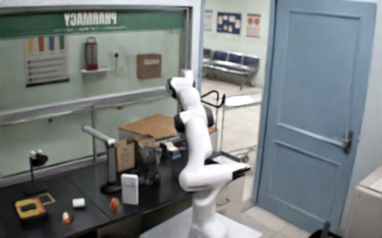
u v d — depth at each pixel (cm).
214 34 1002.3
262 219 340.0
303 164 313.3
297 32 297.7
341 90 273.9
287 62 311.5
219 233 167.5
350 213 233.1
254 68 899.7
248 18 900.3
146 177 207.7
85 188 198.9
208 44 1026.9
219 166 167.4
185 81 216.3
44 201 181.9
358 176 285.6
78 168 223.0
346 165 278.8
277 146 334.4
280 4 305.7
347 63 266.1
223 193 225.3
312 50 289.2
